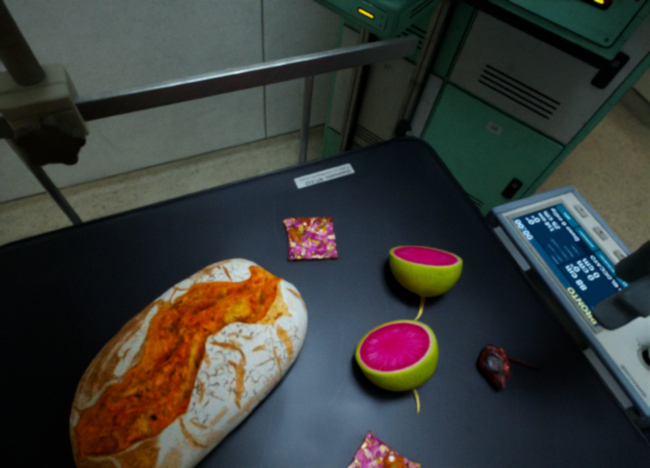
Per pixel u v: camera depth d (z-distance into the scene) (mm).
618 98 648
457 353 441
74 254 454
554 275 584
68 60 1110
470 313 467
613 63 613
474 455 391
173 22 1143
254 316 375
